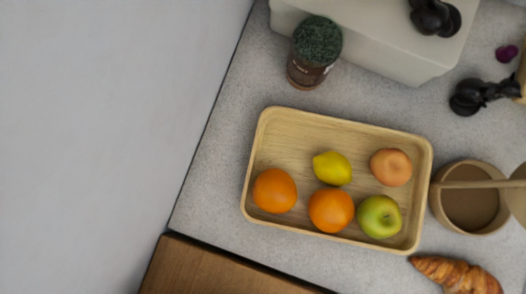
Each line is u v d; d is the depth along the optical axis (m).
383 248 0.571
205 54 0.489
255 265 0.639
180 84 0.430
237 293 0.586
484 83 0.619
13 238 0.221
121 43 0.264
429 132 0.642
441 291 0.606
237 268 0.591
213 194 0.627
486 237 0.618
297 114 0.610
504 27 0.668
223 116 0.645
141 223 0.476
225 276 0.589
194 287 0.587
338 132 0.636
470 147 0.638
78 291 0.349
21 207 0.218
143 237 0.510
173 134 0.474
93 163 0.287
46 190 0.237
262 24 0.668
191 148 0.606
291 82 0.644
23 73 0.181
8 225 0.212
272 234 0.618
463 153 0.637
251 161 0.589
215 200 0.625
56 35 0.195
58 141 0.230
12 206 0.209
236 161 0.634
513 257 0.613
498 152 0.637
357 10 0.542
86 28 0.218
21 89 0.184
